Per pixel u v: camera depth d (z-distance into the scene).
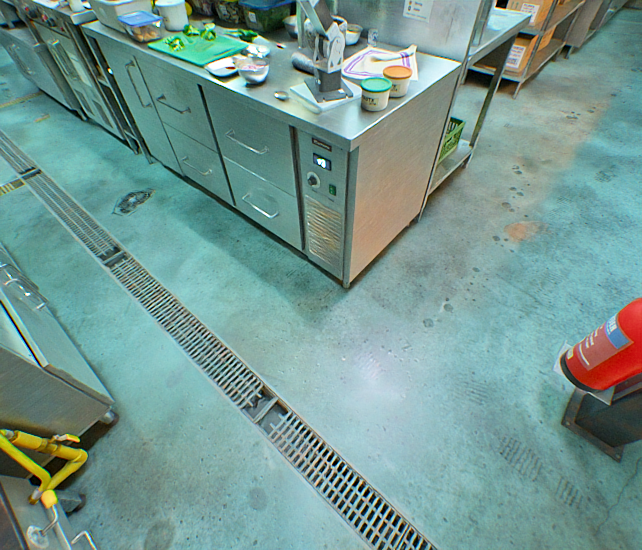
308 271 1.741
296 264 1.773
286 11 1.545
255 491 1.140
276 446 1.227
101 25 1.677
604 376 1.013
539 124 2.612
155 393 1.359
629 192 2.074
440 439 1.227
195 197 2.148
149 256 1.835
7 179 2.323
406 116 1.143
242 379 1.390
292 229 1.565
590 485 1.128
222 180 1.755
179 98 1.525
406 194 1.545
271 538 1.060
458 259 1.767
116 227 1.988
